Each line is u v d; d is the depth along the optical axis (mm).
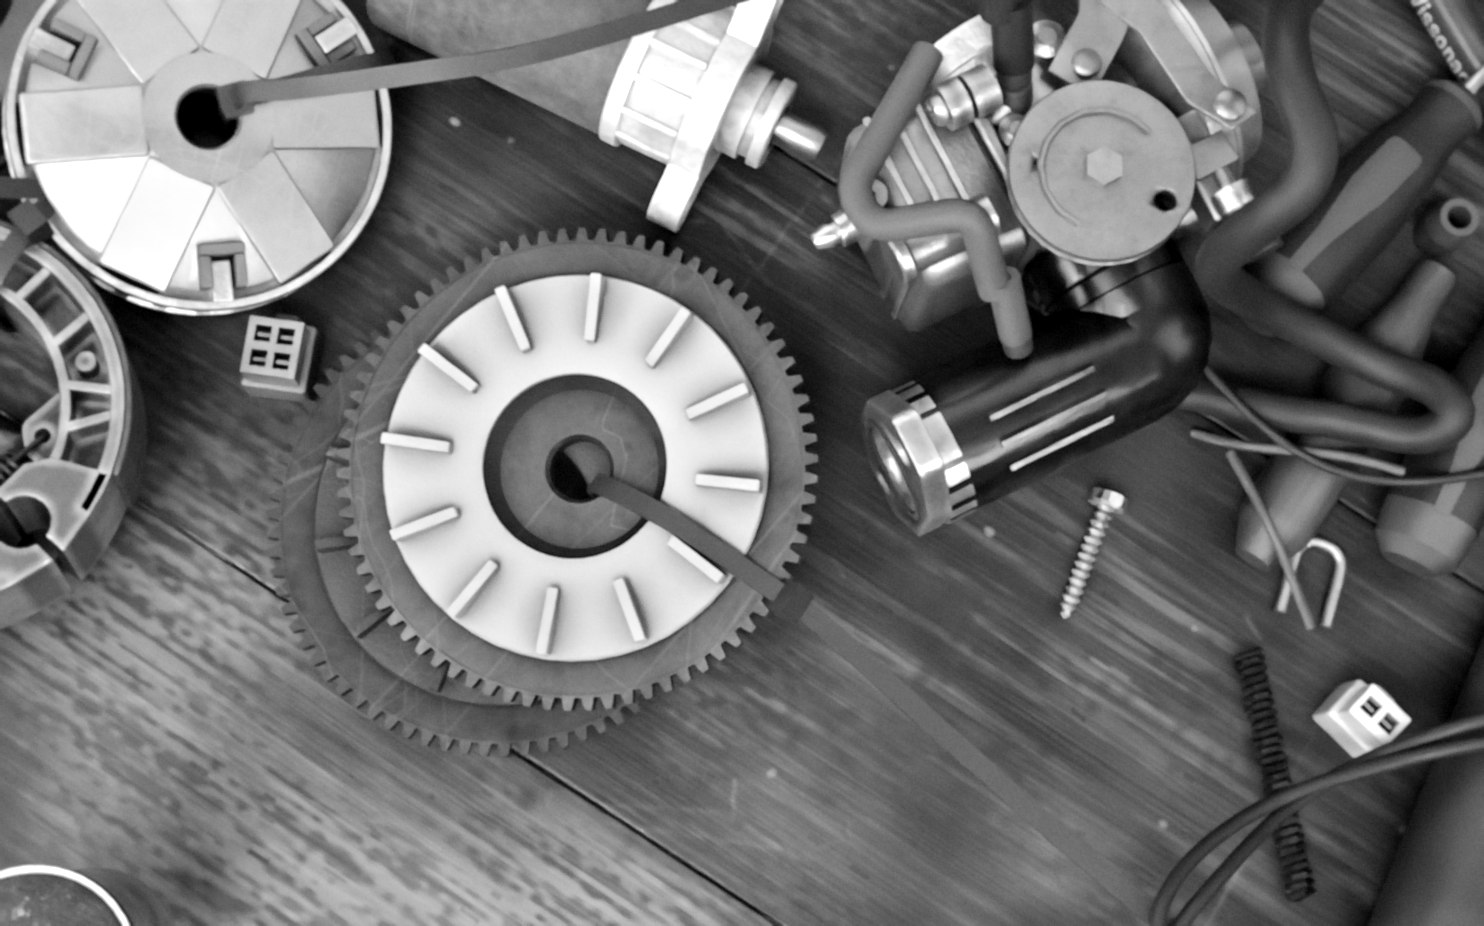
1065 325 479
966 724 509
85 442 476
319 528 496
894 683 468
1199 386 516
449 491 483
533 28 497
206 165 490
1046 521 520
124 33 487
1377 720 491
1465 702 497
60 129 482
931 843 503
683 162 507
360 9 538
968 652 513
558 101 508
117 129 484
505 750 489
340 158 507
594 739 505
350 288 524
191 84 490
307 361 506
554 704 479
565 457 507
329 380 519
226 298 497
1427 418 493
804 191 534
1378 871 506
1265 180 540
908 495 490
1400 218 519
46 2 485
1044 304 496
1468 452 502
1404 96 546
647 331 484
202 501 512
